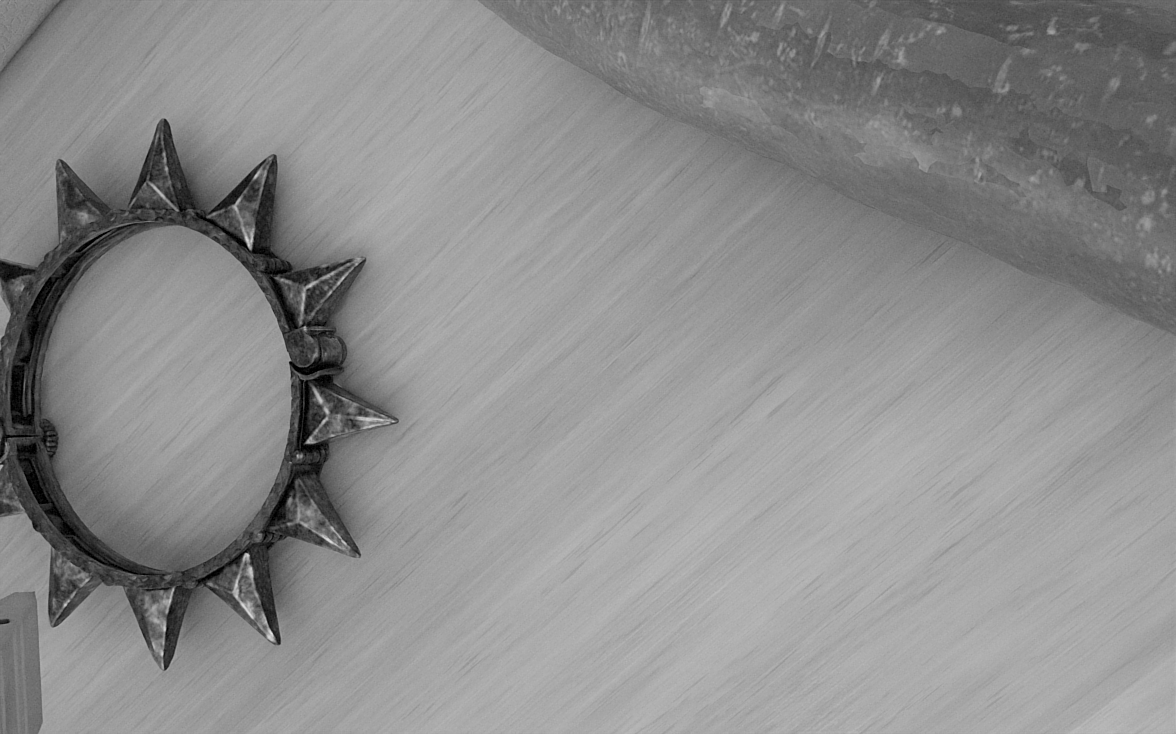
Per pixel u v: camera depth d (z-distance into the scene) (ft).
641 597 0.972
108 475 1.129
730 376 0.950
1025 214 0.766
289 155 1.069
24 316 1.109
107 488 1.130
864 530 0.919
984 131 0.765
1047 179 0.751
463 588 1.020
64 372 1.144
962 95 0.772
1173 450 0.853
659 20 0.854
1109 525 0.866
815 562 0.930
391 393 1.040
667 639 0.966
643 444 0.971
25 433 1.124
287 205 1.070
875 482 0.916
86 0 1.135
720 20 0.838
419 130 1.031
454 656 1.023
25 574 1.159
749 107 0.839
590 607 0.986
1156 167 0.725
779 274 0.938
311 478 1.044
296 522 1.031
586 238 0.985
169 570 1.109
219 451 1.092
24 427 1.126
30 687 0.683
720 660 0.953
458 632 1.021
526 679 1.003
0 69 1.153
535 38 0.923
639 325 0.972
